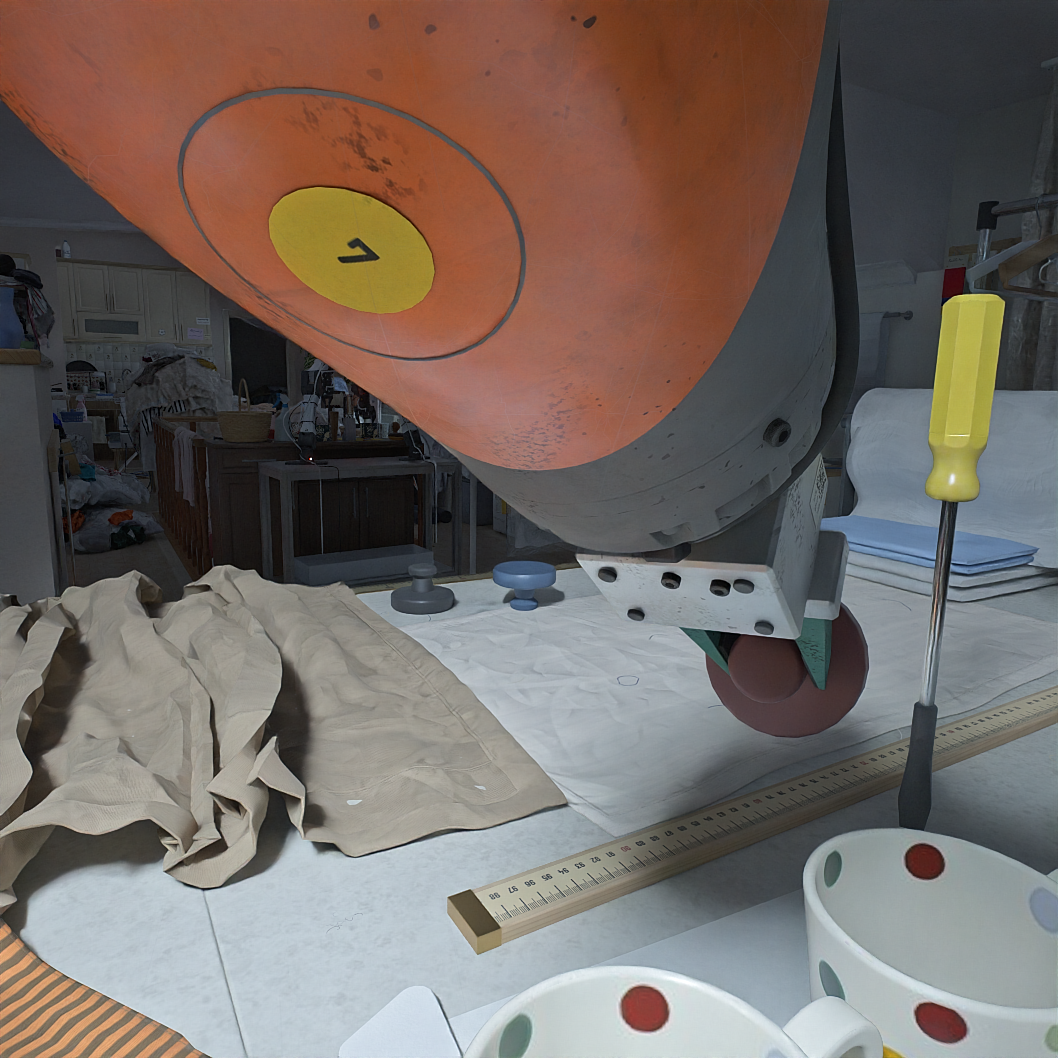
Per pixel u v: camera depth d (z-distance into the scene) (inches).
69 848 16.71
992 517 43.14
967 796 19.68
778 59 4.33
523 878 15.45
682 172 4.22
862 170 120.74
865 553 41.55
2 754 17.84
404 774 19.48
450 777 19.76
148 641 25.13
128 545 209.79
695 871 16.39
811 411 7.16
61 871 15.93
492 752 21.02
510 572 33.90
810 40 4.59
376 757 20.71
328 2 3.22
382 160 3.78
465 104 3.57
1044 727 23.74
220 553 159.89
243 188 4.05
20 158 233.97
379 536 174.98
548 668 27.80
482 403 5.59
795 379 6.55
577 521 7.34
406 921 14.68
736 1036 7.39
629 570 9.58
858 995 8.23
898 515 47.40
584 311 4.77
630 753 21.51
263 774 15.79
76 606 30.59
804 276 5.92
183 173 4.07
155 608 33.44
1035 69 109.81
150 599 32.75
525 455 6.29
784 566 8.98
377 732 22.06
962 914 10.14
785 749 21.90
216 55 3.44
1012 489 40.92
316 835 16.25
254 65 3.45
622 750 21.67
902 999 7.80
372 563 157.87
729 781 20.05
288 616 28.92
